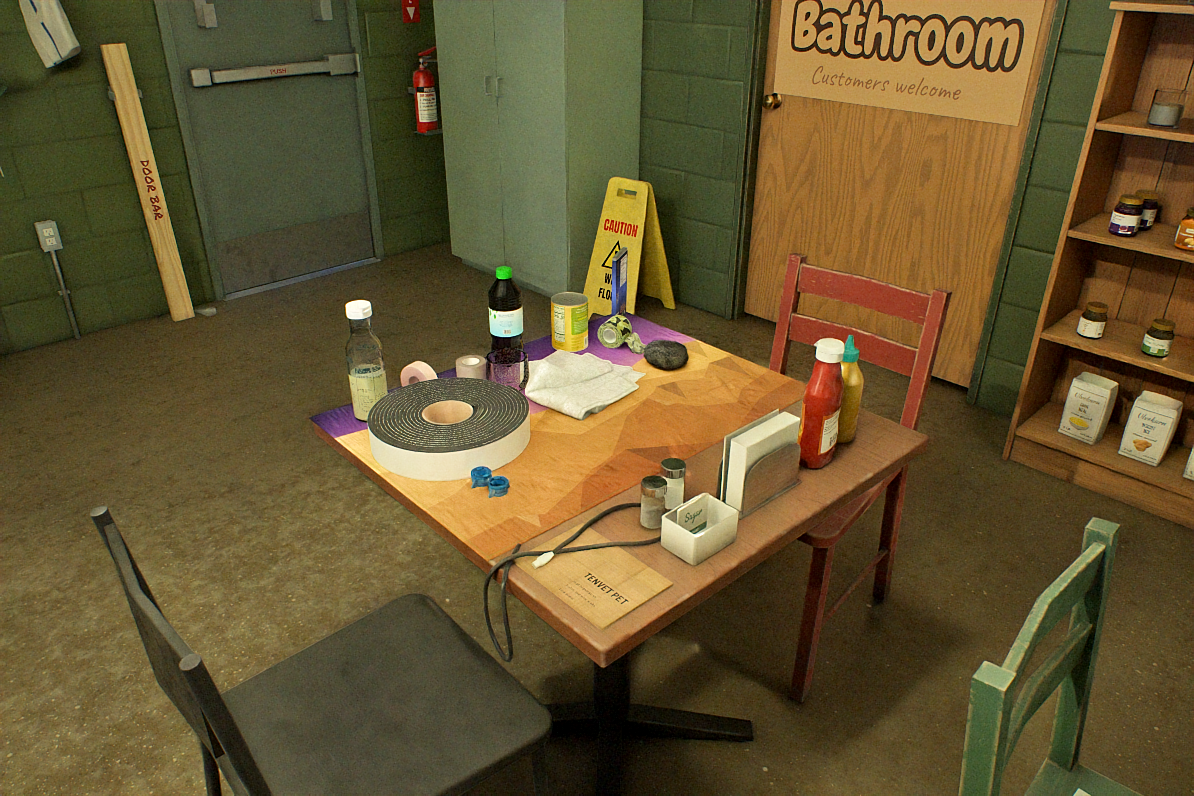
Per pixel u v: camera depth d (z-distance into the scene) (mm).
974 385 3121
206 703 886
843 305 3507
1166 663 2005
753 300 3836
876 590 2198
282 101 3976
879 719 1862
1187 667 1993
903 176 3141
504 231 4105
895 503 2024
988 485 2680
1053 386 2903
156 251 3700
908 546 2405
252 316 3898
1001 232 2951
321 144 4182
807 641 1832
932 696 1919
